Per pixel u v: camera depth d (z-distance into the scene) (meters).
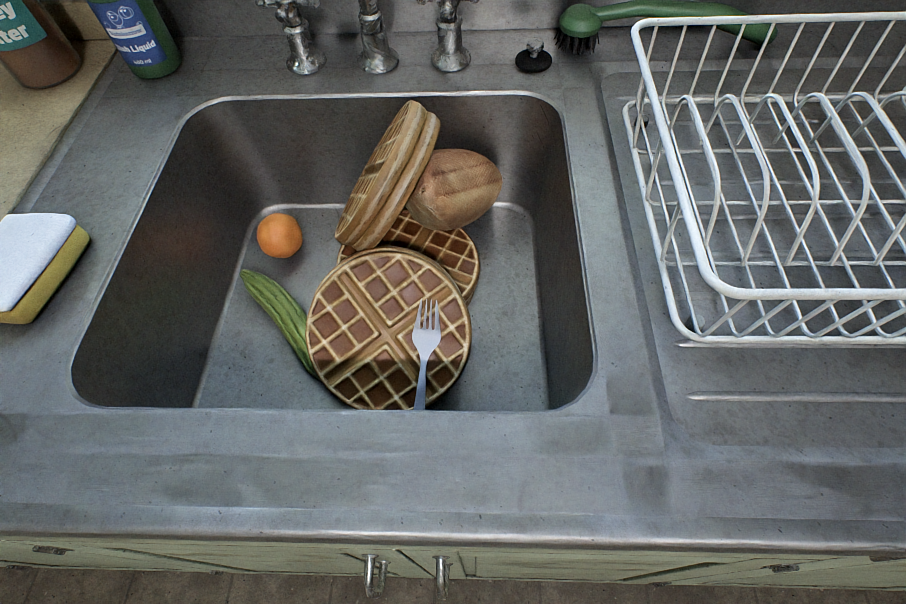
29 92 0.604
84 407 0.385
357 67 0.607
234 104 0.593
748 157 0.508
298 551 0.549
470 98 0.578
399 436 0.363
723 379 0.383
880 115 0.395
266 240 0.627
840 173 0.492
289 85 0.593
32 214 0.447
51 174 0.527
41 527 0.339
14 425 0.379
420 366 0.515
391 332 0.524
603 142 0.519
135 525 0.336
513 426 0.364
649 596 1.066
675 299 0.422
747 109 0.548
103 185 0.515
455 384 0.567
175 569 0.965
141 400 0.484
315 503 0.341
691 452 0.349
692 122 0.537
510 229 0.684
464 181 0.581
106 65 0.631
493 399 0.555
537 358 0.580
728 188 0.487
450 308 0.519
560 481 0.342
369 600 1.082
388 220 0.498
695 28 0.623
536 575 0.850
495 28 0.634
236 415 0.377
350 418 0.372
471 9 0.615
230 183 0.655
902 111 0.536
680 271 0.417
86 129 0.564
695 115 0.404
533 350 0.585
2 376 0.402
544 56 0.589
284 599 1.090
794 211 0.468
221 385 0.577
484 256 0.661
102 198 0.505
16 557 0.787
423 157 0.489
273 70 0.611
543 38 0.624
